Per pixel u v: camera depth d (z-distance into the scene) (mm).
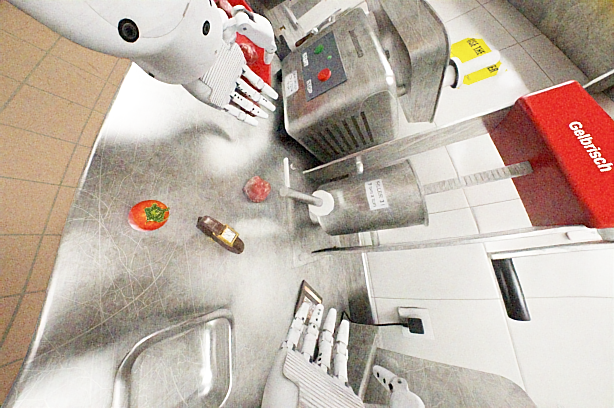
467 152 460
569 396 263
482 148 441
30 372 77
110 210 128
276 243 305
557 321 293
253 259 250
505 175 257
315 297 361
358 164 409
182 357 140
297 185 404
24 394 75
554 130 198
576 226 178
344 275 556
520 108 230
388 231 531
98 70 693
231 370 152
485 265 386
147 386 113
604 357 254
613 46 288
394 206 296
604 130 170
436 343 399
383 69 277
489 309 361
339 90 318
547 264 323
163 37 67
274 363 119
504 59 446
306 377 104
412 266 474
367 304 498
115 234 127
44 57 542
